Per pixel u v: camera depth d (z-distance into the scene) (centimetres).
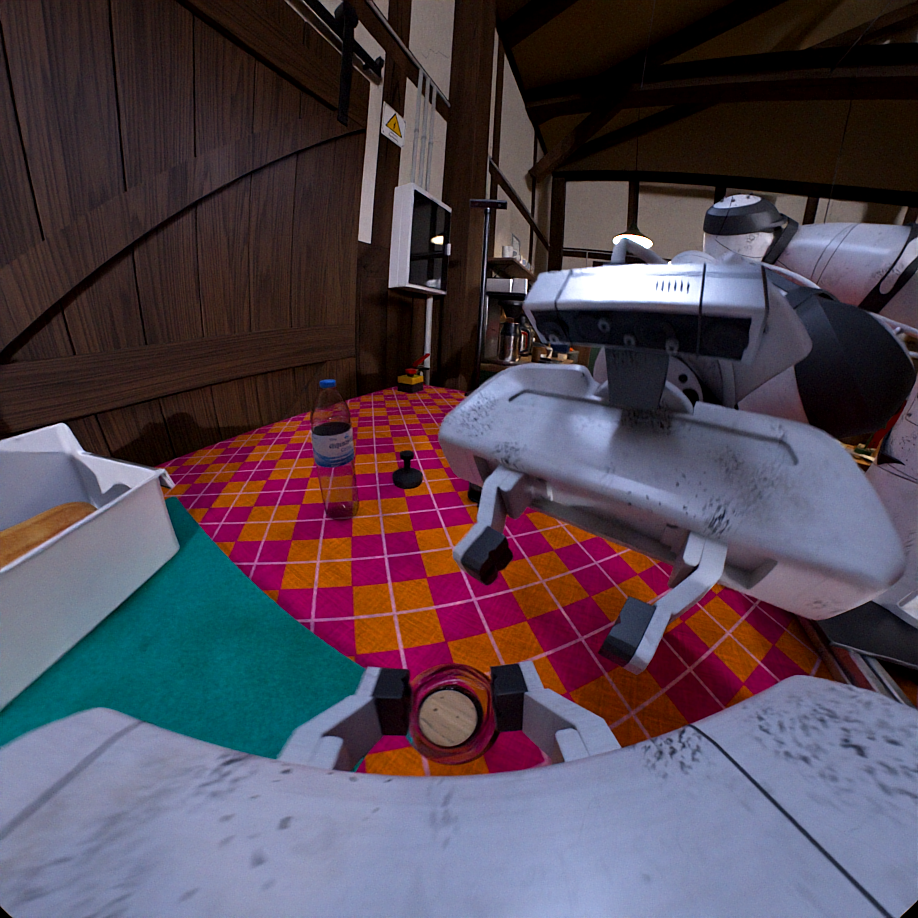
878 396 7.6
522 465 12.0
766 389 12.9
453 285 132.2
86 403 30.8
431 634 21.2
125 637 13.5
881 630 11.5
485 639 20.9
